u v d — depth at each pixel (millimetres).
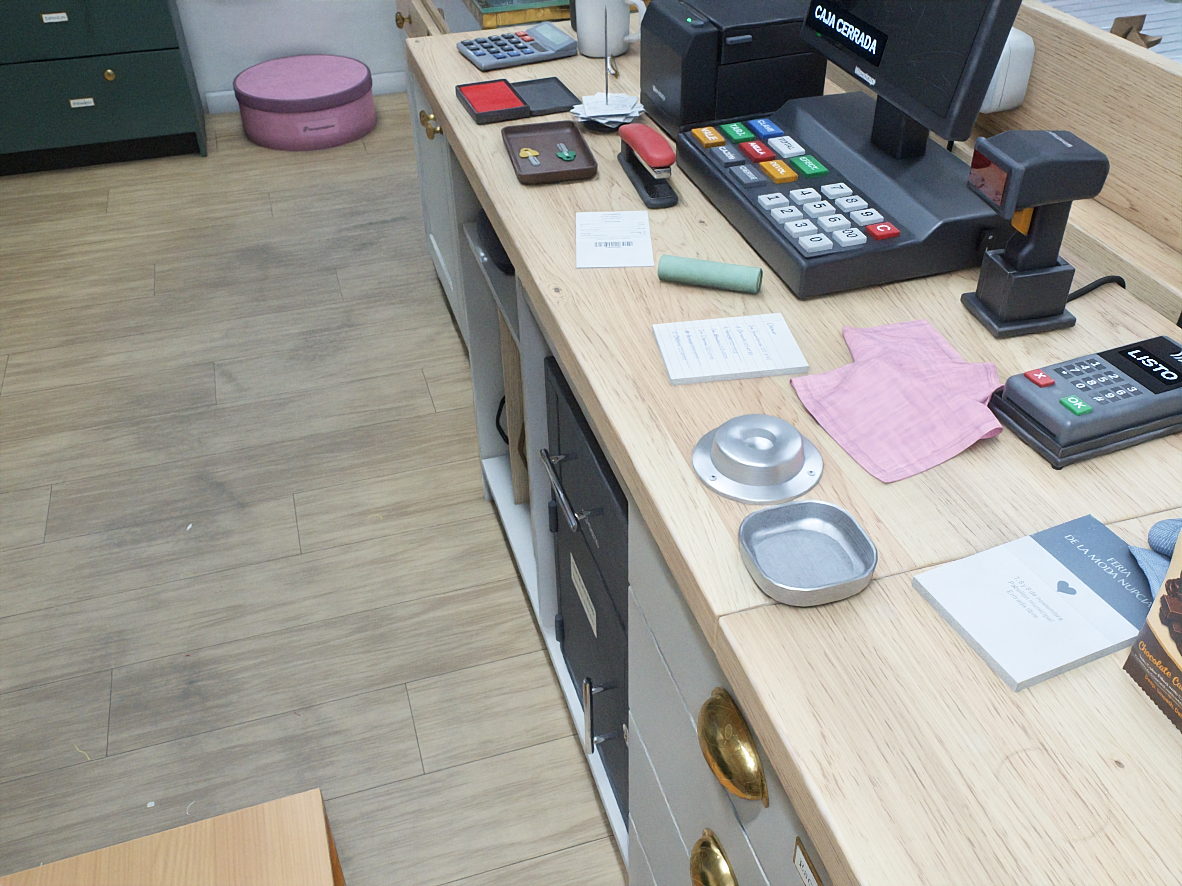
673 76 1311
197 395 2567
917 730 650
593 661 1524
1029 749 638
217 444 2415
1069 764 630
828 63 1595
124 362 2686
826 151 1201
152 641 1959
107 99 3476
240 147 3738
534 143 1355
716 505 813
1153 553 751
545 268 1109
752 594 740
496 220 1236
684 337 987
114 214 3341
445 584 2054
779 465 814
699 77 1295
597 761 1607
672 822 1084
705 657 862
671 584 917
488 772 1723
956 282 1068
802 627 716
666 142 1211
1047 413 839
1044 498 812
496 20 1734
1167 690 641
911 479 833
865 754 637
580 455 1344
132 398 2563
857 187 1138
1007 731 648
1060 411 834
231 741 1782
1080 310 1021
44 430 2469
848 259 1030
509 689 1853
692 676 910
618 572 1266
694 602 769
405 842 1630
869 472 838
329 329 2790
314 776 1725
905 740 644
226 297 2929
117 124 3526
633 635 1091
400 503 2243
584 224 1183
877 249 1036
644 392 932
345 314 2848
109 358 2701
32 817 1682
